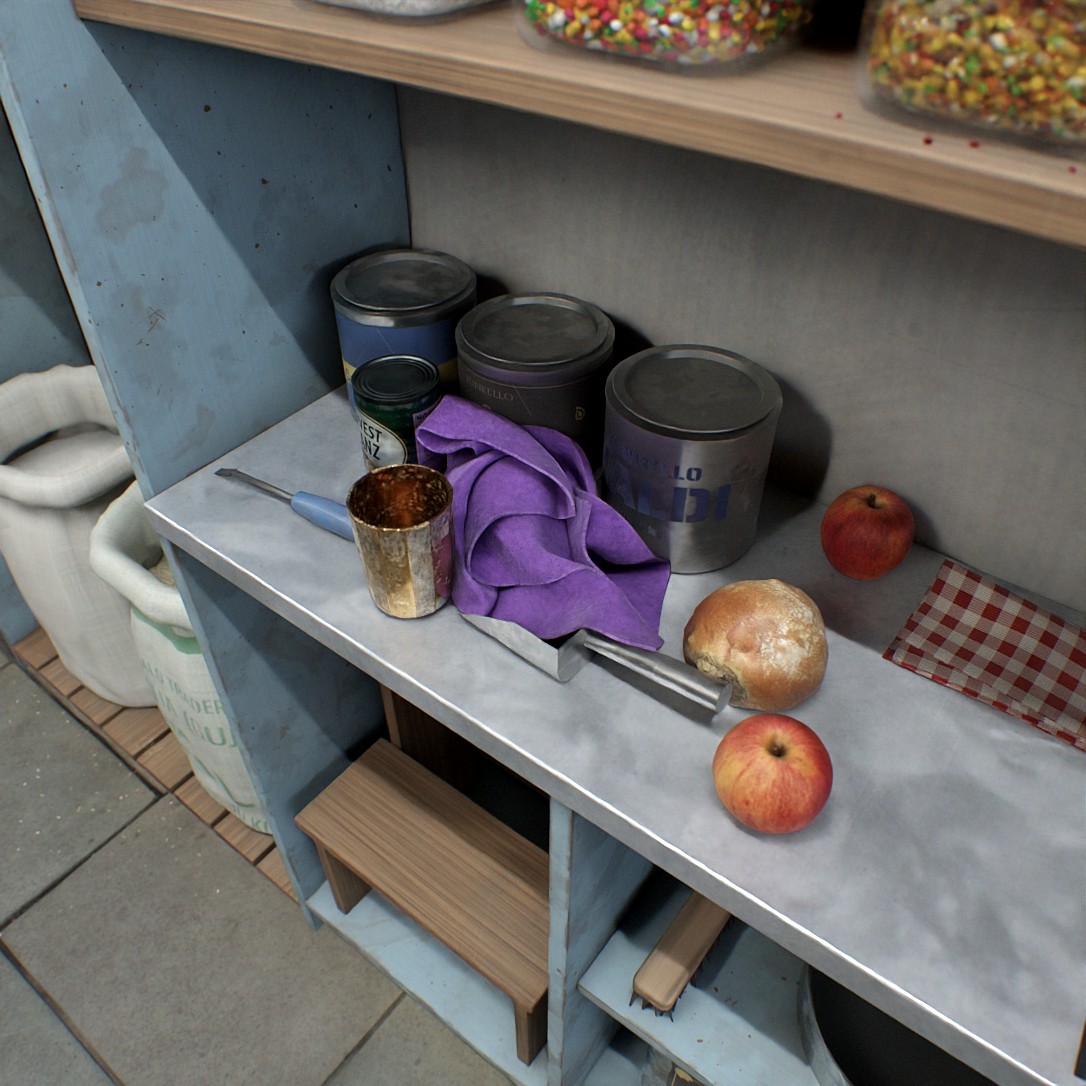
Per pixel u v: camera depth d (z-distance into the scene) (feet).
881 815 1.824
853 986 1.640
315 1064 4.013
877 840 1.783
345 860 3.573
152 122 2.148
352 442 2.801
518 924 3.368
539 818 4.583
